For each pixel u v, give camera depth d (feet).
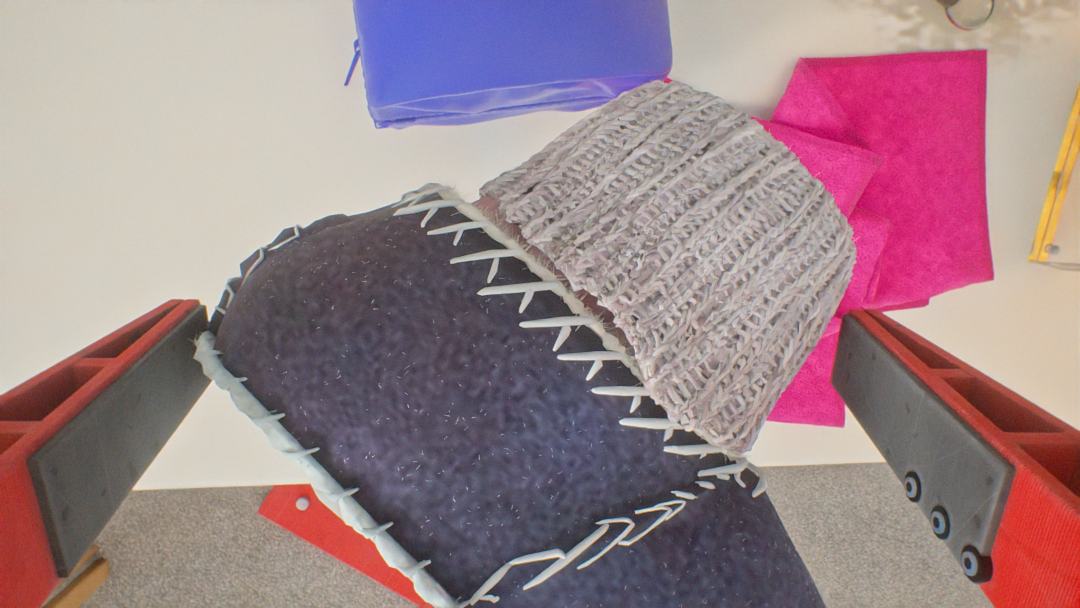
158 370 0.313
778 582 0.311
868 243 1.187
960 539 0.265
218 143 1.188
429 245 0.316
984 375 0.299
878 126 1.255
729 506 0.322
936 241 1.288
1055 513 0.224
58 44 1.155
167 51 1.170
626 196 0.305
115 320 1.197
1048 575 0.226
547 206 0.321
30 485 0.237
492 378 0.296
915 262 1.286
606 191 0.314
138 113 1.174
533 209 0.323
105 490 0.274
